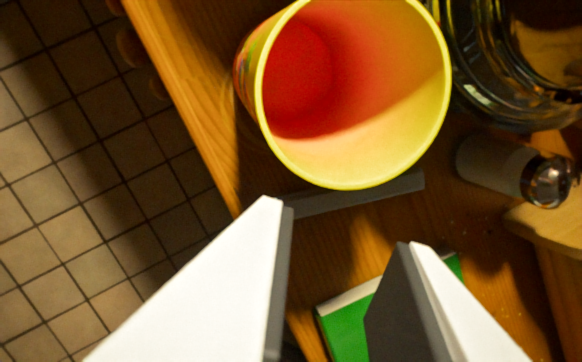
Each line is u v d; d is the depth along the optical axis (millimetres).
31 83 1050
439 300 58
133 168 1151
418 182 348
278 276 54
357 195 338
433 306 59
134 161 1147
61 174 1113
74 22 1043
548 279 393
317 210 333
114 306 1222
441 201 372
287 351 1228
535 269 414
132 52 395
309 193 334
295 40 309
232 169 324
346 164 232
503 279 407
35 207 1115
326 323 354
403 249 71
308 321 368
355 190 337
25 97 1054
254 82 193
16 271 1139
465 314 57
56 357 1215
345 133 268
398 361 59
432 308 58
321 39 313
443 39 200
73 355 1226
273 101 316
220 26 299
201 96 307
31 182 1099
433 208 372
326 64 318
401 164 212
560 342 443
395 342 62
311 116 317
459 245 387
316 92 321
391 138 233
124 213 1171
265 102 315
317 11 258
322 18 273
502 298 412
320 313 355
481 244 392
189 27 295
